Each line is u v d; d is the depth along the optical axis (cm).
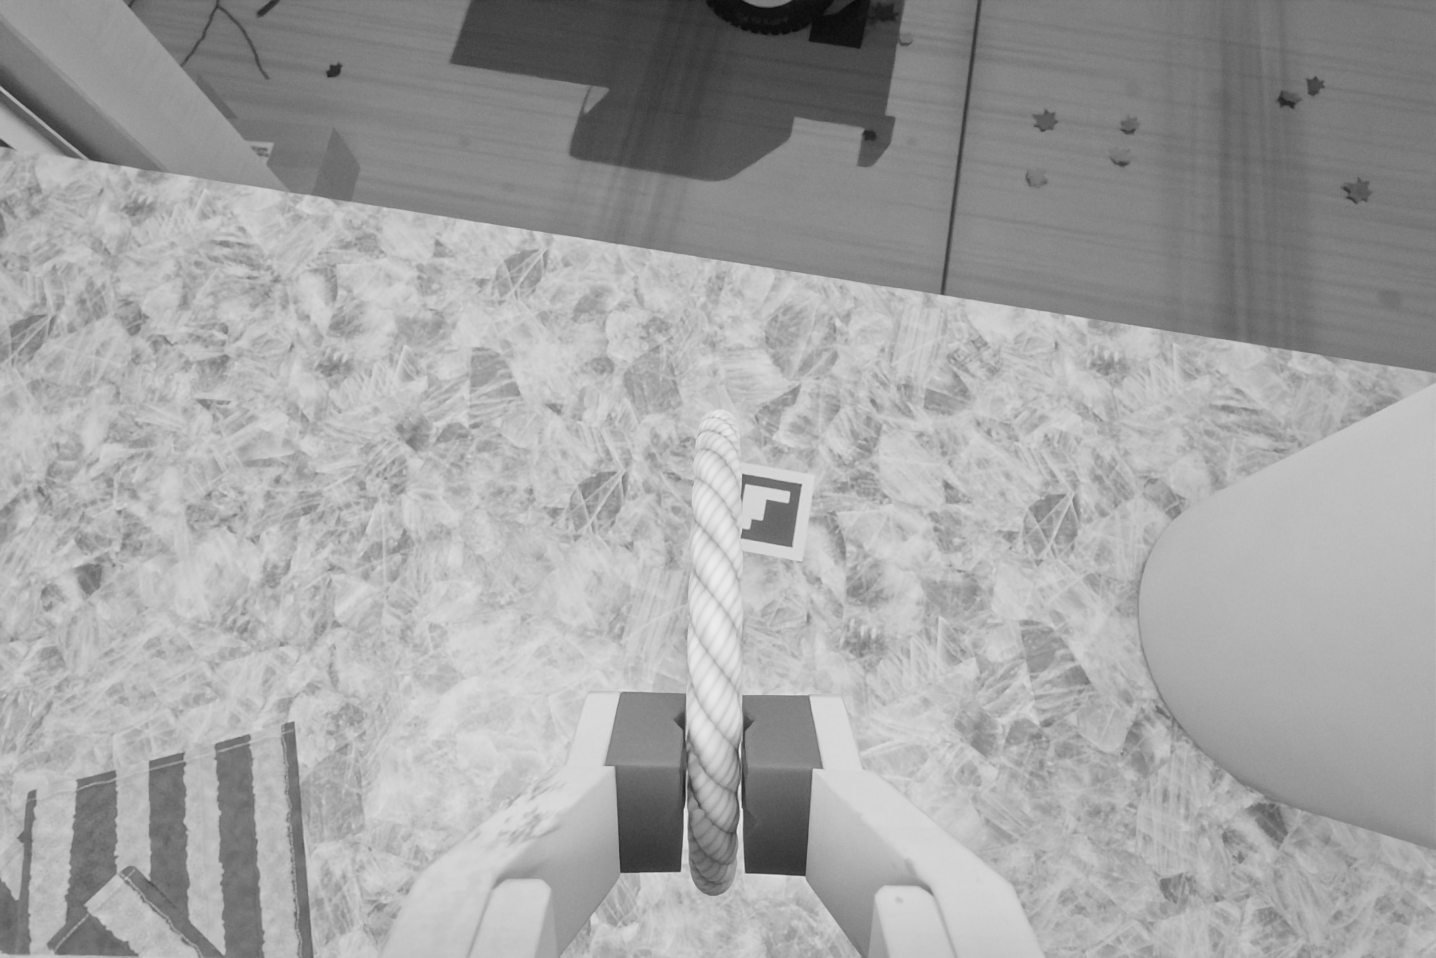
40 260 67.4
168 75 102.9
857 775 8.2
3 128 90.4
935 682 54.1
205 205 69.0
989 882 6.6
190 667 55.4
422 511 59.0
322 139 168.1
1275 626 40.2
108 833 51.2
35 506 59.7
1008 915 6.3
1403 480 33.4
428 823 51.6
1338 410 60.5
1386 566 33.1
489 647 55.5
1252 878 49.7
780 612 55.9
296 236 67.7
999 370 62.2
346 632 56.0
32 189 70.0
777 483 59.2
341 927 49.6
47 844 50.0
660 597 56.5
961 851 7.0
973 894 6.5
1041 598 55.9
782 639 55.3
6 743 53.8
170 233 68.1
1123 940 48.6
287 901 49.9
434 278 66.0
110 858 50.7
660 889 50.1
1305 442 59.6
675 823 8.7
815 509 58.5
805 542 57.7
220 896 50.0
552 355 63.3
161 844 51.1
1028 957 5.9
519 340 63.9
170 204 69.1
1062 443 60.0
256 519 59.0
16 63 88.2
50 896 48.9
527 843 7.1
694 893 49.9
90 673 55.3
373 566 57.6
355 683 54.8
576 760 8.4
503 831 7.2
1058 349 62.7
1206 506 52.8
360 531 58.6
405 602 56.7
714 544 9.5
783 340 63.4
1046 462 59.4
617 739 8.8
